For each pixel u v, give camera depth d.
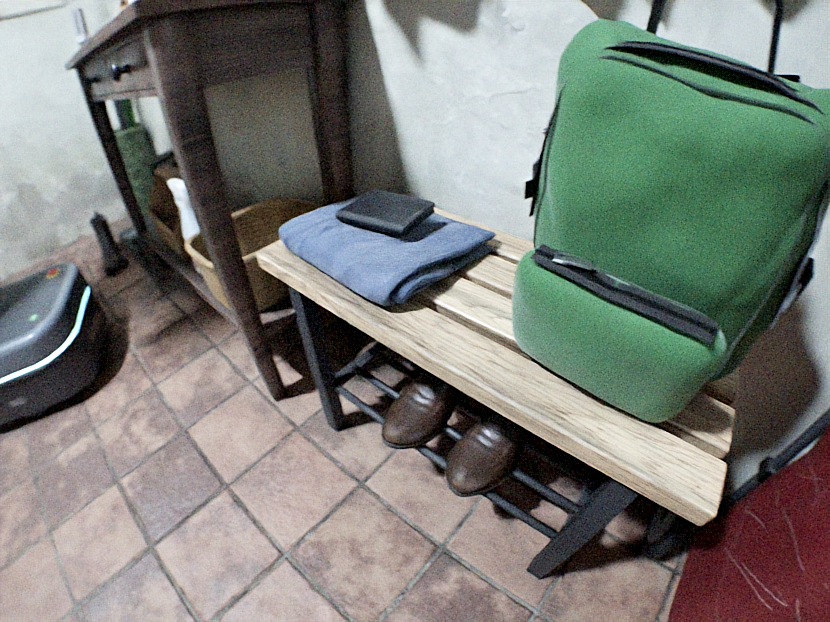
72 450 0.714
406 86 0.576
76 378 0.795
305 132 0.805
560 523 0.637
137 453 0.730
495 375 0.378
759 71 0.153
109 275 1.300
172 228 1.049
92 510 0.612
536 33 0.405
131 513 0.623
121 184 0.996
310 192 0.918
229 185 1.212
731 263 0.221
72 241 1.567
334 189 0.728
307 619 0.512
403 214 0.499
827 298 0.325
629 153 0.228
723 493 0.560
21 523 0.558
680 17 0.293
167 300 1.162
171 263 0.966
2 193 1.196
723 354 0.222
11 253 1.324
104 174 1.568
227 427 0.800
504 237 0.590
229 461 0.735
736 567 0.301
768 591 0.235
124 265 1.317
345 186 0.739
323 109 0.622
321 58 0.555
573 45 0.228
